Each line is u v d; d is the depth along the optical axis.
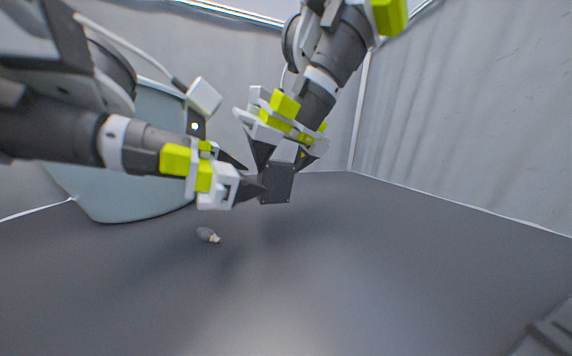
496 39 0.317
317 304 0.141
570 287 0.158
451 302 0.143
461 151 0.392
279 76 0.594
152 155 0.124
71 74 0.102
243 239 0.235
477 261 0.196
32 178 0.314
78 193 0.224
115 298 0.139
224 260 0.192
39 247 0.202
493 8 0.317
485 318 0.129
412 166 0.529
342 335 0.117
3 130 0.083
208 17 0.469
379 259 0.199
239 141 0.661
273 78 0.589
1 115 0.081
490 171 0.352
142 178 0.253
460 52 0.374
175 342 0.110
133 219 0.268
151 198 0.274
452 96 0.405
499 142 0.332
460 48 0.372
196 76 0.518
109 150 0.113
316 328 0.122
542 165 0.279
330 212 0.336
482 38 0.339
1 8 0.074
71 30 0.089
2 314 0.122
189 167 0.122
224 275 0.170
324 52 0.146
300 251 0.212
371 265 0.188
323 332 0.119
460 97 0.389
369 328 0.122
